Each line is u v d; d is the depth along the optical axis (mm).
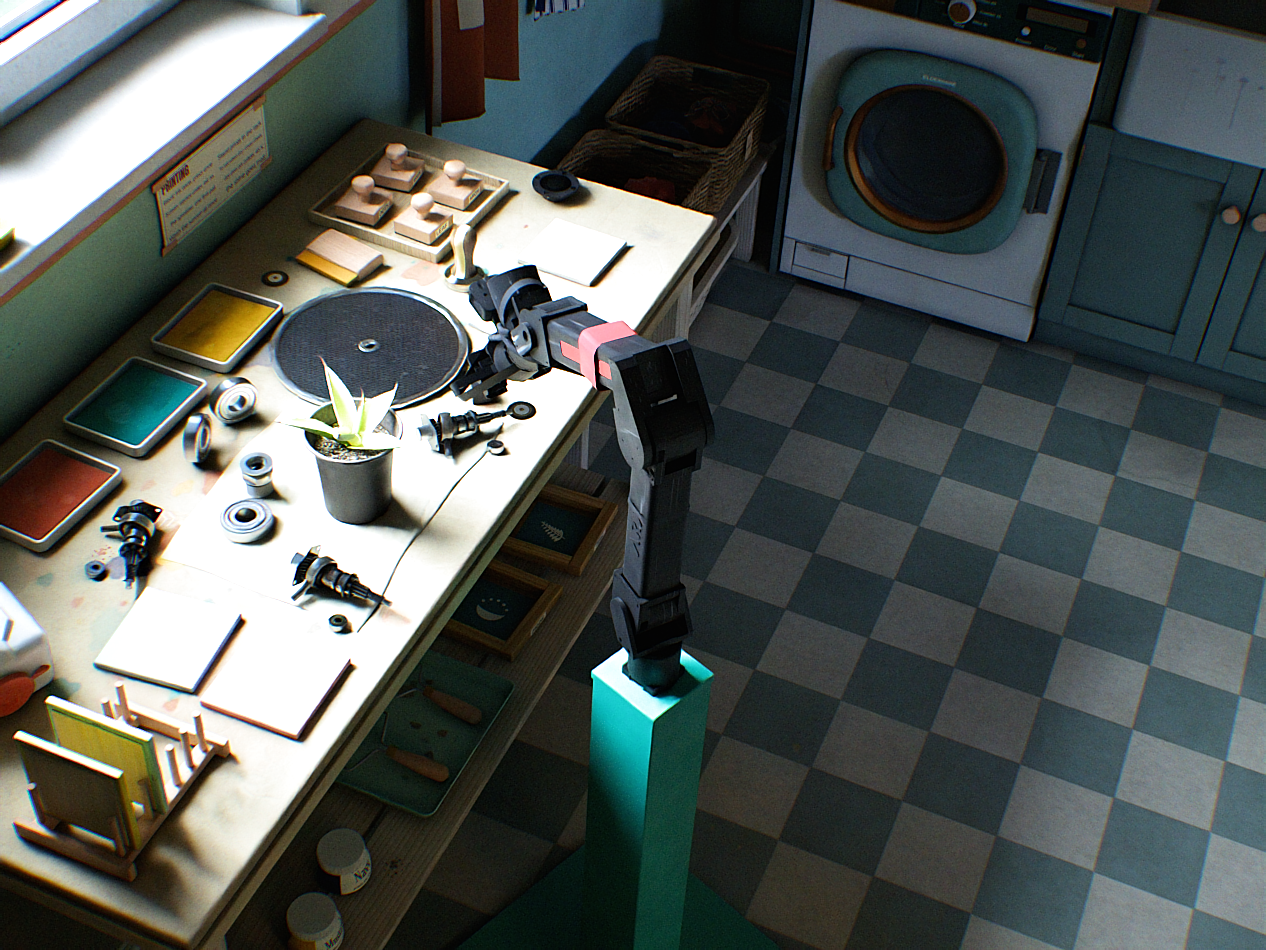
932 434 3586
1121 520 3421
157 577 1972
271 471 2063
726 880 2738
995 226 3601
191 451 2082
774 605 3194
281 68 2429
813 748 2947
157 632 1897
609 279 2453
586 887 2274
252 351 2288
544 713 2972
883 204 3695
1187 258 3513
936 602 3223
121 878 1671
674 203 3522
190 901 1657
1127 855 2817
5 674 1768
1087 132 3420
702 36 4310
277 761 1787
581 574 2815
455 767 2504
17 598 1936
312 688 1850
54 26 2230
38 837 1686
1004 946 2675
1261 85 3200
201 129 2286
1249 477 3540
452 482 2117
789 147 3750
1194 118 3295
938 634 3162
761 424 3580
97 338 2263
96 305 2238
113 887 1663
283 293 2386
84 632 1904
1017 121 3431
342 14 2601
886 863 2779
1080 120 3426
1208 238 3457
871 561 3295
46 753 1623
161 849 1699
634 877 2157
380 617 1945
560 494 2925
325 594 1966
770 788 2878
